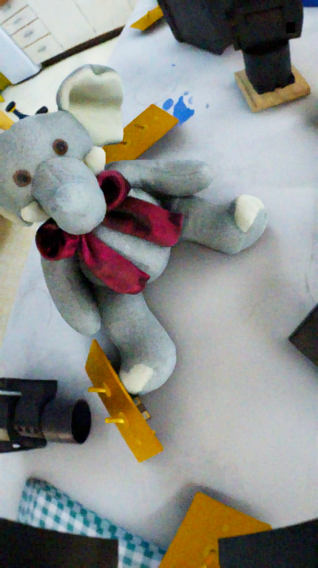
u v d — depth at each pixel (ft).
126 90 1.572
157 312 0.907
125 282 0.748
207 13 1.100
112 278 0.745
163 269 0.884
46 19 7.015
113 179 0.666
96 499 0.684
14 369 1.057
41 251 0.682
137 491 0.657
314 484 0.491
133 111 1.443
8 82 9.974
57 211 0.438
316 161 0.880
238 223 0.762
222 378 0.728
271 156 0.968
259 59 0.912
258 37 0.775
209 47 1.360
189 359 0.794
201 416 0.701
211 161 1.076
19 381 0.838
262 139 1.016
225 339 0.776
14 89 9.756
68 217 0.440
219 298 0.838
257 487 0.546
